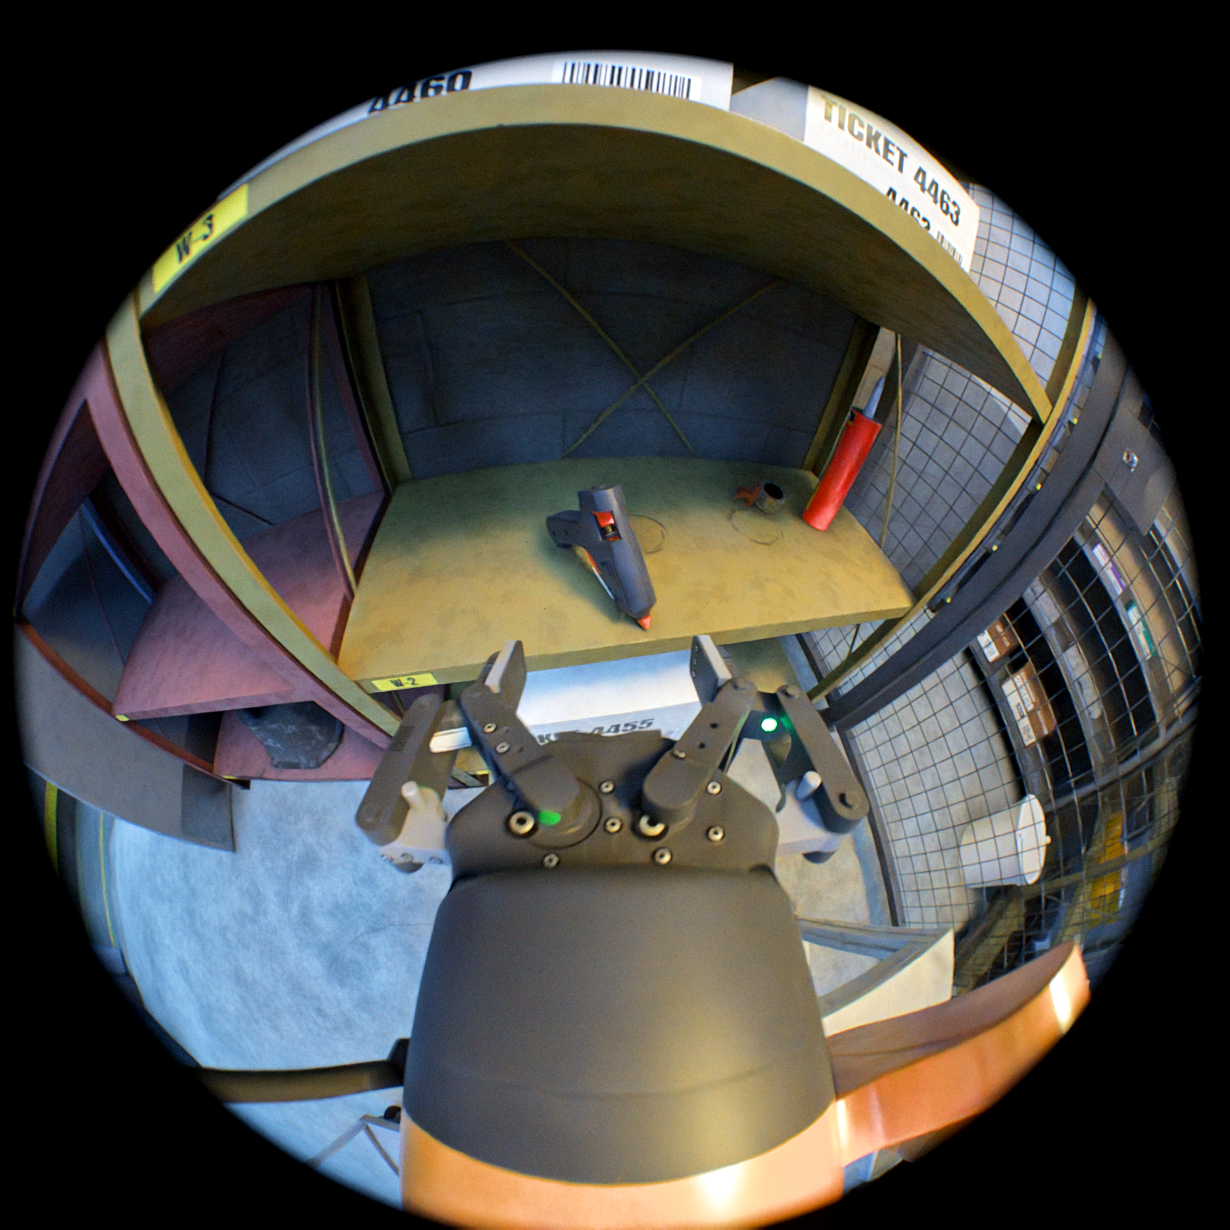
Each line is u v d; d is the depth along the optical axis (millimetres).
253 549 406
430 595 361
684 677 543
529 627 345
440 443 464
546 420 479
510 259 241
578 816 74
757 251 174
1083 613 459
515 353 371
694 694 528
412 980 464
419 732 98
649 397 472
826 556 453
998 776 765
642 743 96
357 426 378
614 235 212
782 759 109
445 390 390
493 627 342
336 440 385
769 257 183
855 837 708
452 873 62
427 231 117
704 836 69
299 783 677
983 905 483
